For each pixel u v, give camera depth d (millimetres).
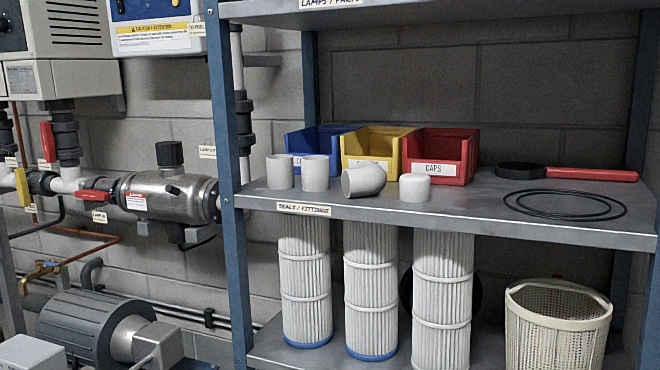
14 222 2131
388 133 1243
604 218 775
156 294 1854
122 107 1685
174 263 1776
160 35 1343
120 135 1743
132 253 1858
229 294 1080
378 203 914
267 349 1122
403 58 1258
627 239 724
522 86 1155
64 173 1540
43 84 1384
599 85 1089
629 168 1053
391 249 1022
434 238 925
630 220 774
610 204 862
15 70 1403
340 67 1335
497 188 995
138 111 1681
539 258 1230
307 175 1008
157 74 1609
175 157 1350
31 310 2231
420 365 1011
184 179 1333
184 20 1299
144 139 1699
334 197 965
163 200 1330
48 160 1489
